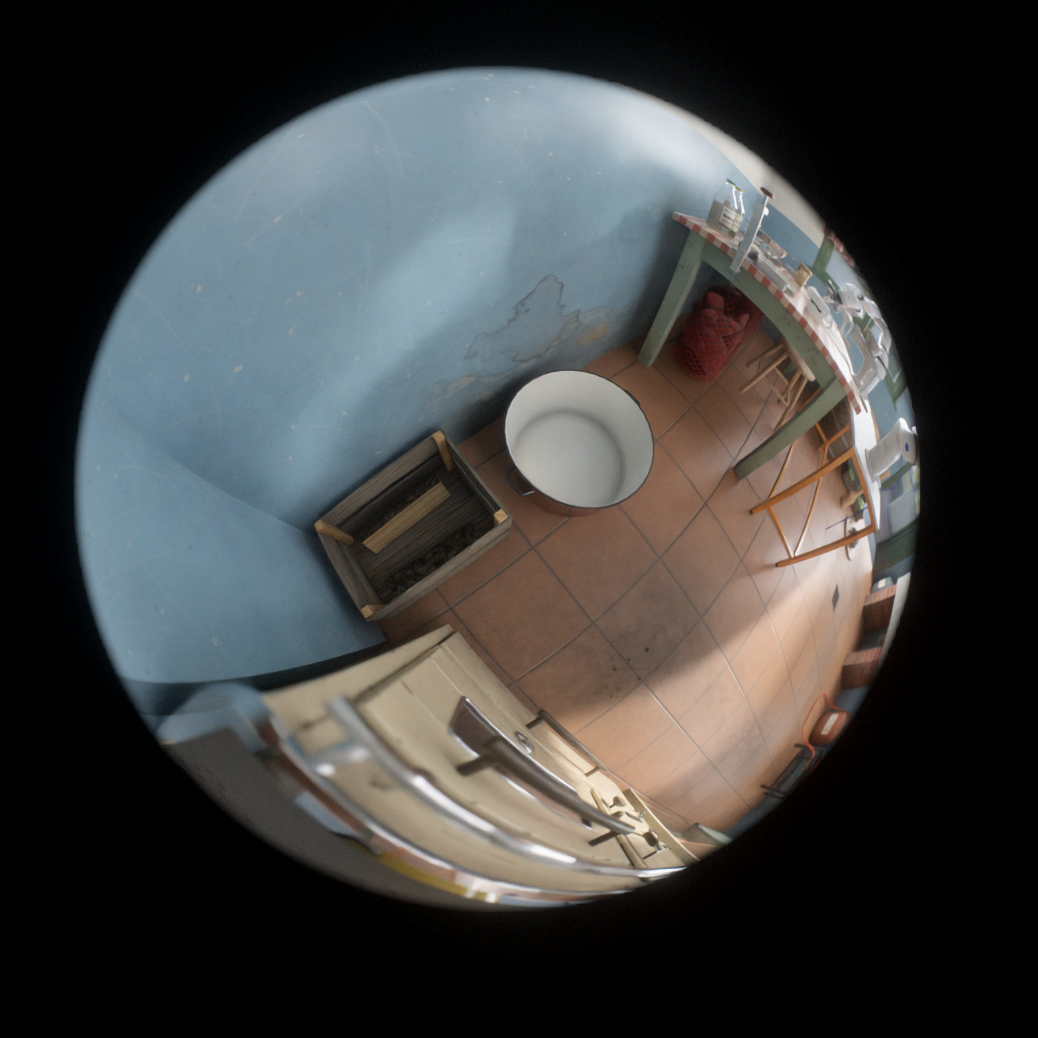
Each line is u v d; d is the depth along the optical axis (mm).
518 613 878
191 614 195
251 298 236
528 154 242
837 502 944
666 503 977
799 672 645
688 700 734
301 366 413
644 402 1107
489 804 160
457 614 878
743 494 982
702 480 1003
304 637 459
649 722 722
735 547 915
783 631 763
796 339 427
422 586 737
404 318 489
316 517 793
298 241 218
